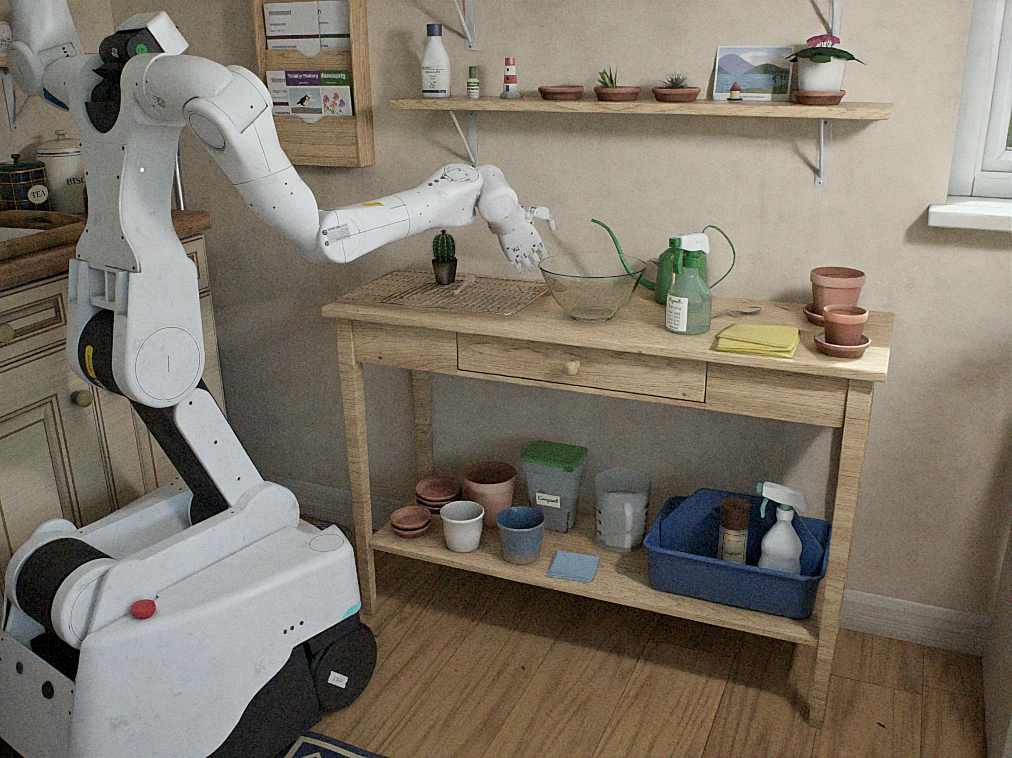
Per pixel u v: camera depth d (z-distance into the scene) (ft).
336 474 8.543
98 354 5.111
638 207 6.592
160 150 4.940
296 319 8.140
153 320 5.024
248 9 7.321
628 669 6.593
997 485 6.220
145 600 5.173
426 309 6.268
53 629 5.064
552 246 6.952
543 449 7.044
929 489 6.415
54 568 5.109
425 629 7.081
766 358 5.237
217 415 5.636
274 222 4.827
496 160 6.905
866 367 5.067
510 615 7.238
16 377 5.805
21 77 5.253
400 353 6.324
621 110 5.890
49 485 6.153
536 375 5.951
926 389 6.205
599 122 6.502
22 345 5.816
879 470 6.514
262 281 8.154
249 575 5.518
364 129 7.109
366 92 7.066
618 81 6.356
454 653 6.799
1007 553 6.130
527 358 5.937
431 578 7.750
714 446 6.958
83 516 6.455
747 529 6.071
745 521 6.021
